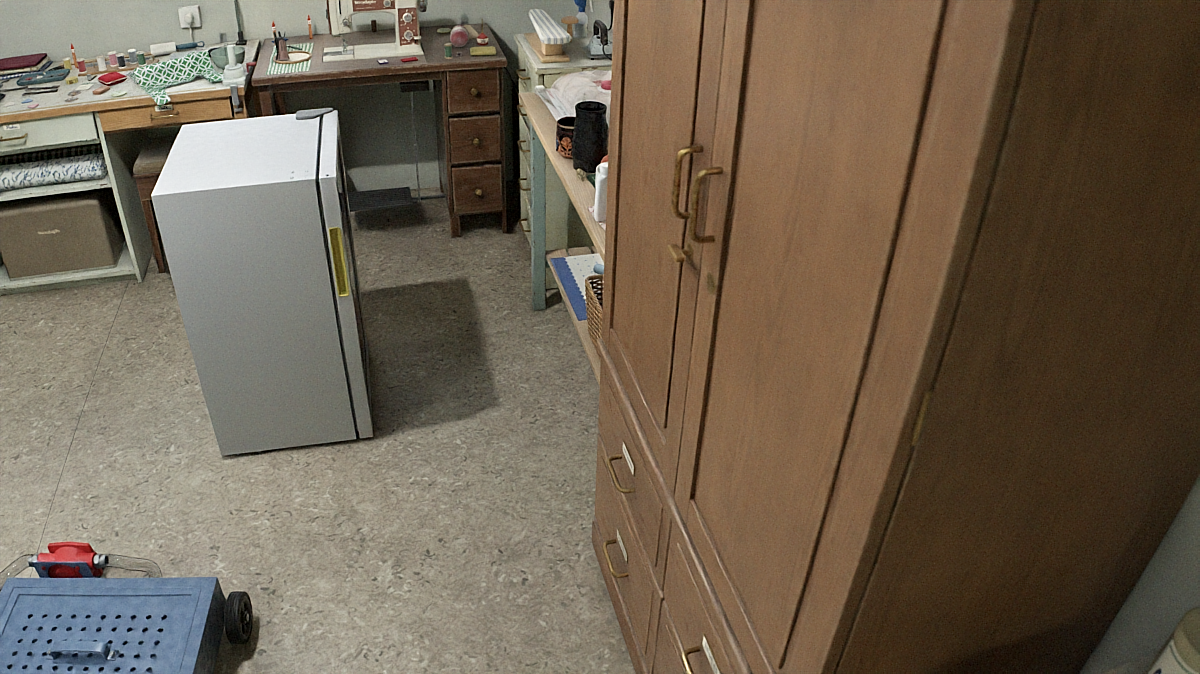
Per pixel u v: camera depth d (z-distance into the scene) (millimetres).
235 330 2227
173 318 3045
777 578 1069
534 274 3070
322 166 2117
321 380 2380
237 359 2276
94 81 3002
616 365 1768
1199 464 951
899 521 829
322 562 2149
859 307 807
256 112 3537
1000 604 990
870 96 742
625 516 1839
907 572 887
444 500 2353
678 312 1359
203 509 2277
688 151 1148
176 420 2579
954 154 634
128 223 3131
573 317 2719
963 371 730
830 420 890
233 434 2405
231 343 2245
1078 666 1184
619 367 1745
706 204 1167
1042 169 628
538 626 2016
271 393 2362
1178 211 695
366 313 3110
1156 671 905
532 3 3647
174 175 2065
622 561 1905
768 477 1067
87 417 2567
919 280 702
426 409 2673
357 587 2089
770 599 1098
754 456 1105
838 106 798
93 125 2854
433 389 2757
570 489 2405
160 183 2026
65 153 3107
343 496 2348
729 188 1084
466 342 2978
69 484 2319
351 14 3134
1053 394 785
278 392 2366
